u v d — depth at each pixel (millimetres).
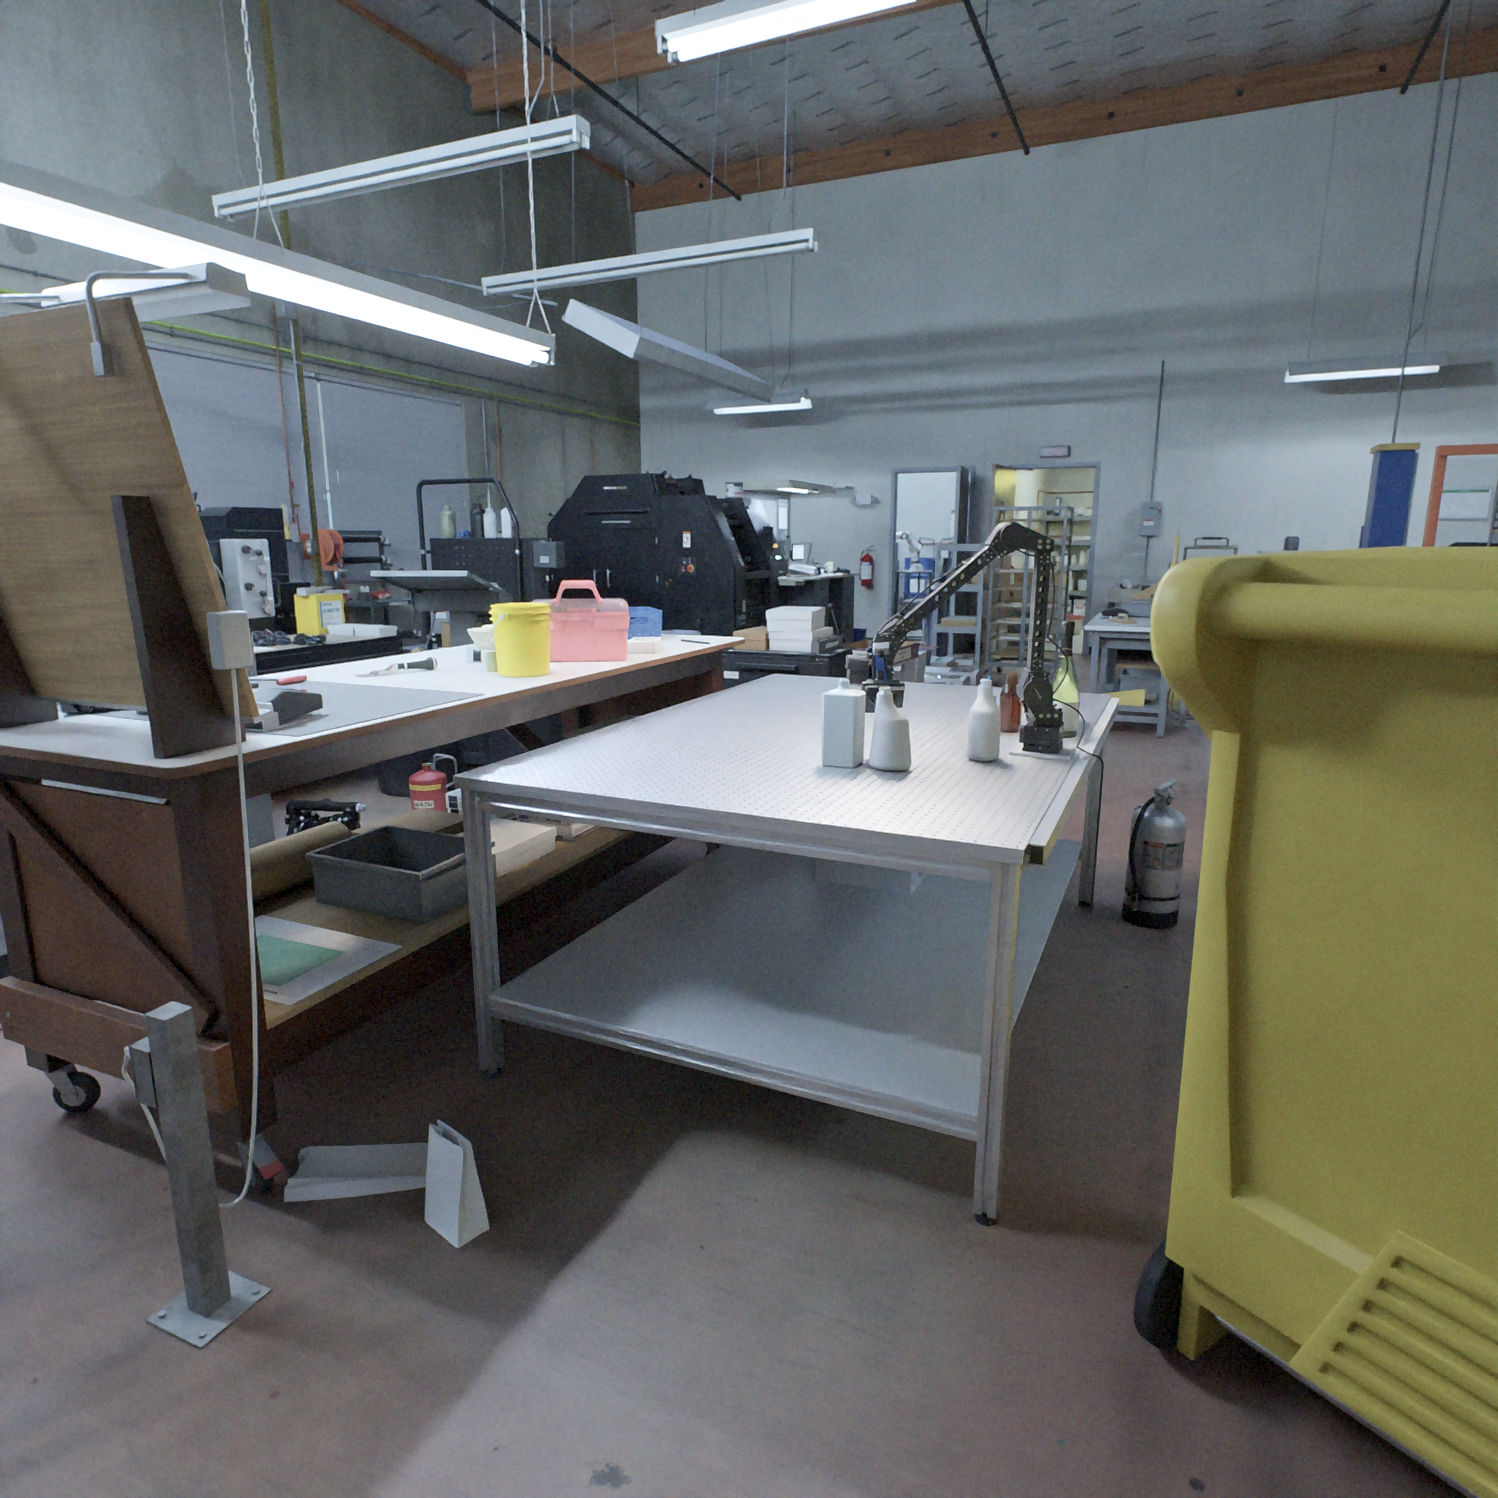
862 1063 2022
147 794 1831
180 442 7119
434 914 2483
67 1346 1601
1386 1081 1220
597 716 4051
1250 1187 1398
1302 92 9277
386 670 2805
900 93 9794
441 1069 2437
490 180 9883
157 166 6764
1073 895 3614
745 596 7783
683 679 3845
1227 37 8759
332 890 2563
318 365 8143
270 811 3693
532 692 2552
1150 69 9396
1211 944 1374
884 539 11889
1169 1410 1477
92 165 6372
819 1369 1552
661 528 7781
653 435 12917
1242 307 9880
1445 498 9477
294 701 2024
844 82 9550
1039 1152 2100
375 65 8423
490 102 9339
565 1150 2112
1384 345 9454
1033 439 10954
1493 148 8838
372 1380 1534
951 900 2934
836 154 11171
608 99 8433
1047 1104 2278
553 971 2459
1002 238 10685
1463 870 1116
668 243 12307
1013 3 8179
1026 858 1820
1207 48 8986
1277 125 9468
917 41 8831
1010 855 1702
